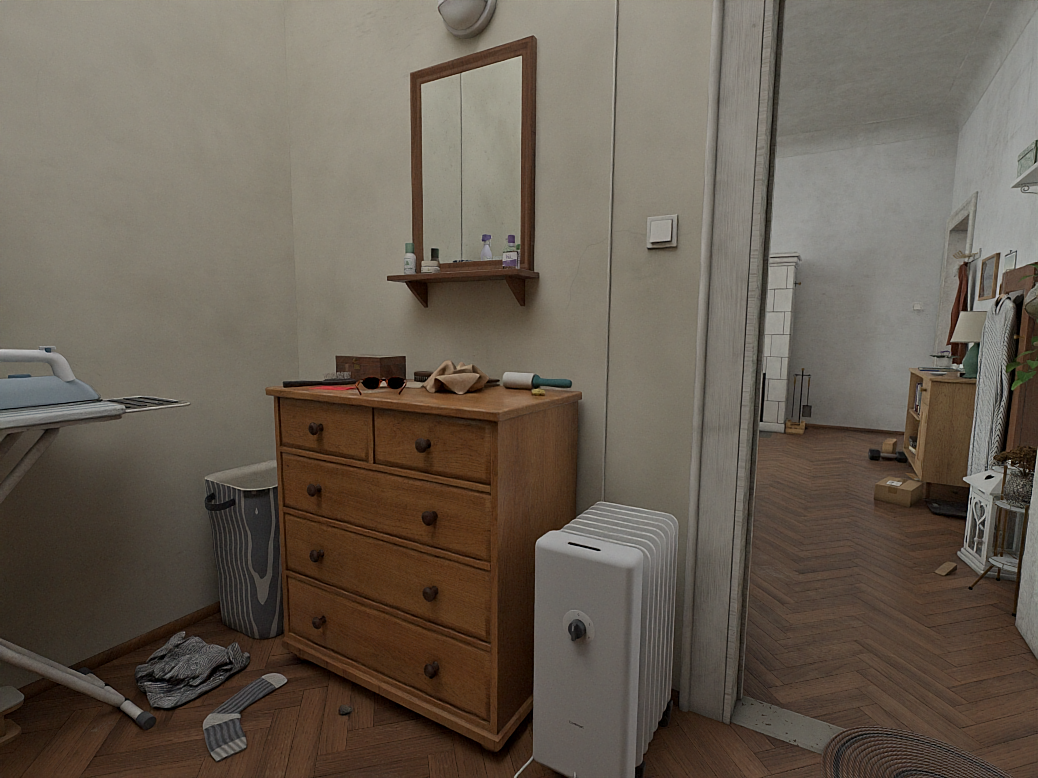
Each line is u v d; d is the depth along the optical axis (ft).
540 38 5.119
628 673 3.599
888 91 15.312
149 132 5.629
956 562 8.243
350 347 6.850
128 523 5.708
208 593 6.515
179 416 6.083
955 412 10.900
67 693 5.116
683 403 4.775
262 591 5.901
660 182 4.685
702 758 4.418
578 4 4.898
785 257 17.890
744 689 5.275
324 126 6.693
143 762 4.320
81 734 4.608
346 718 4.828
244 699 5.013
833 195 18.785
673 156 4.608
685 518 4.870
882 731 4.694
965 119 16.021
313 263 7.045
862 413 18.995
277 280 7.030
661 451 4.921
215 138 6.219
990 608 6.875
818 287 19.294
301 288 7.214
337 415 4.855
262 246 6.815
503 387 5.442
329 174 6.732
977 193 13.892
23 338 4.866
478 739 4.350
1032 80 10.355
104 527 5.519
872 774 4.235
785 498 11.306
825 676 5.485
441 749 4.486
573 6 4.924
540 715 3.972
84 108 5.138
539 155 5.245
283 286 7.112
